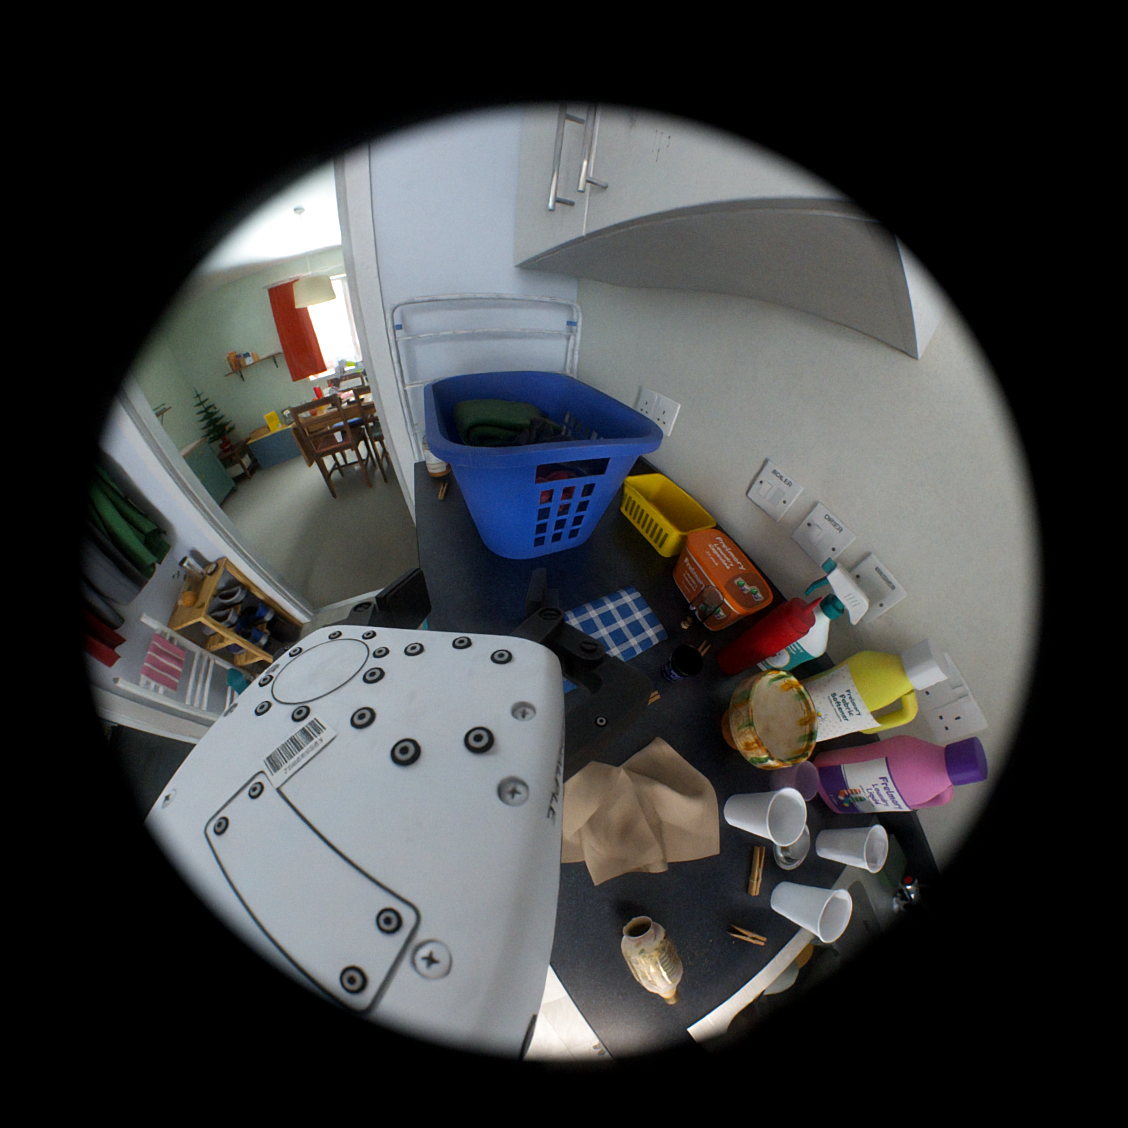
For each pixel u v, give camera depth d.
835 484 0.281
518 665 0.067
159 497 0.363
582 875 0.209
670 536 0.489
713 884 0.193
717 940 0.139
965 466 0.102
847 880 0.148
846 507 0.274
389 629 0.079
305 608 1.189
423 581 0.146
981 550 0.103
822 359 0.219
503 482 0.311
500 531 0.409
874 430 0.199
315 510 1.827
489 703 0.053
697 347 0.401
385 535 1.708
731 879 0.194
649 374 0.547
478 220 0.354
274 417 2.020
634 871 0.208
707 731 0.329
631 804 0.255
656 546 0.540
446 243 0.383
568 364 0.748
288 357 1.722
